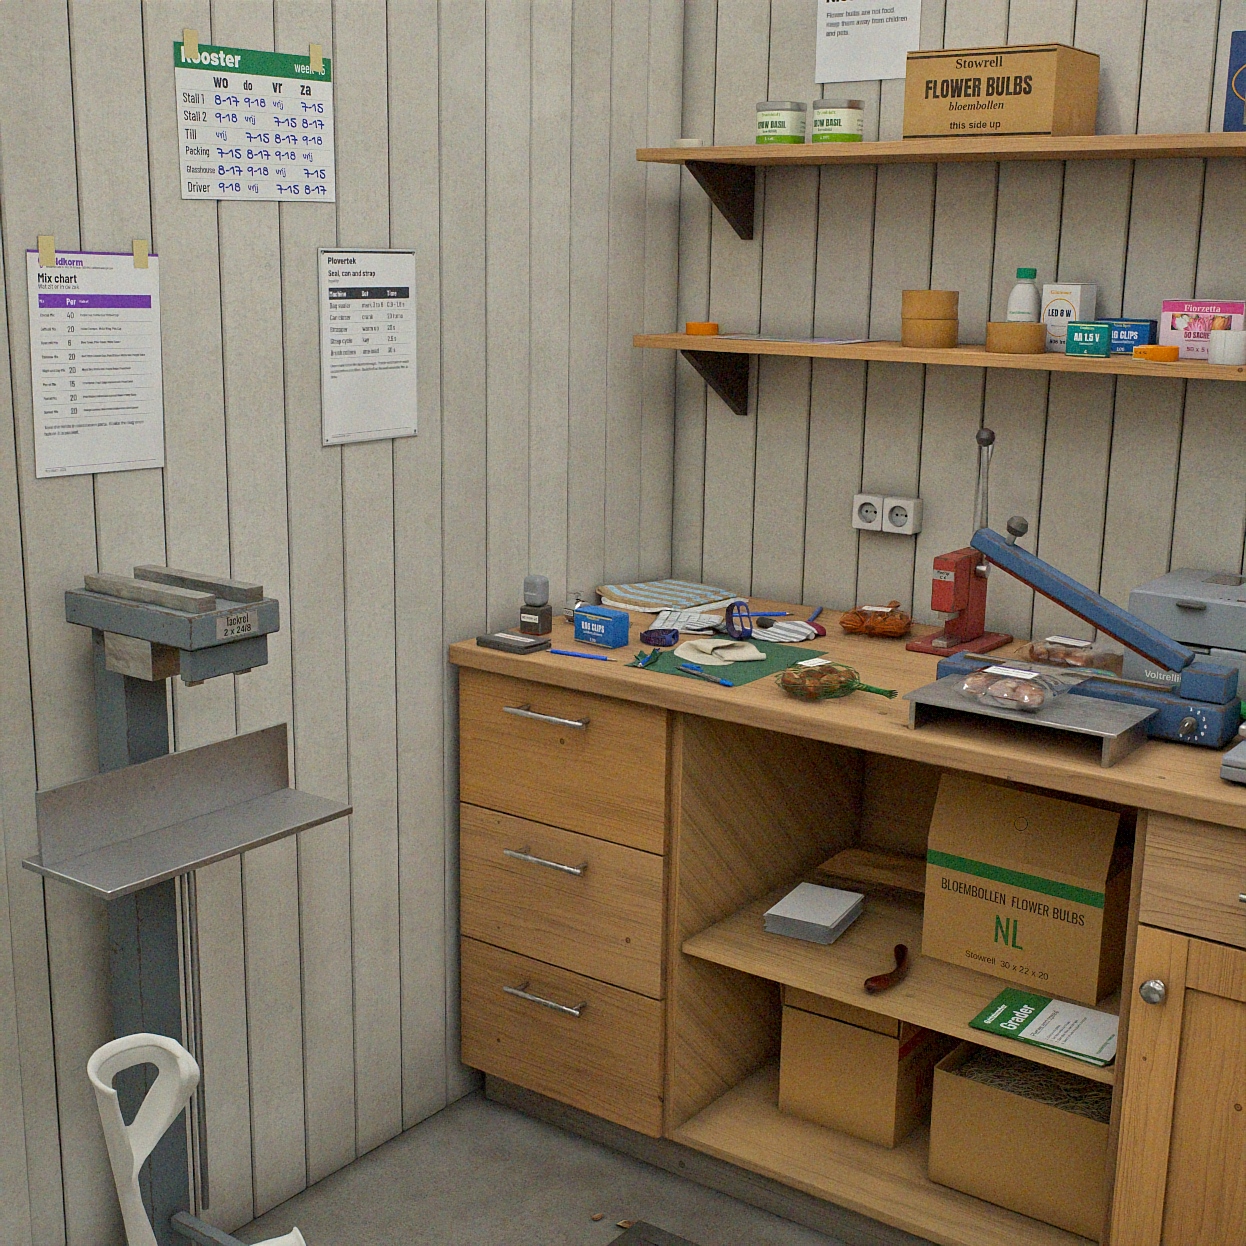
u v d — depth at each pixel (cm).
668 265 330.8
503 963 298.9
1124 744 229.7
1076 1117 252.0
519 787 289.3
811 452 323.1
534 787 287.2
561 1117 304.9
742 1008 297.8
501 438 297.0
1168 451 282.0
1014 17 285.1
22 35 210.6
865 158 288.1
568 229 304.0
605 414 321.0
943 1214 260.7
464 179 279.8
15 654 222.7
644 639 292.9
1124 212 279.6
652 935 277.1
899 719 247.7
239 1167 270.3
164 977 237.3
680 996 279.8
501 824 293.4
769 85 315.2
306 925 274.8
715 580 341.5
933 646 288.9
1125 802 221.2
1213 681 233.1
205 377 241.7
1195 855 219.4
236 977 263.7
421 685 289.2
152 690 228.2
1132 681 243.1
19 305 215.7
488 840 295.9
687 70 325.2
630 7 309.3
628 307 322.1
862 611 304.9
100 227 223.9
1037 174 287.3
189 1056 136.5
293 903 271.6
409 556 282.0
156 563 239.4
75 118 218.8
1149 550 286.8
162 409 236.1
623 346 322.6
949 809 268.5
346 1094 288.7
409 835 292.3
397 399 273.8
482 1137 301.8
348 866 280.9
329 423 262.3
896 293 306.8
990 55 266.1
